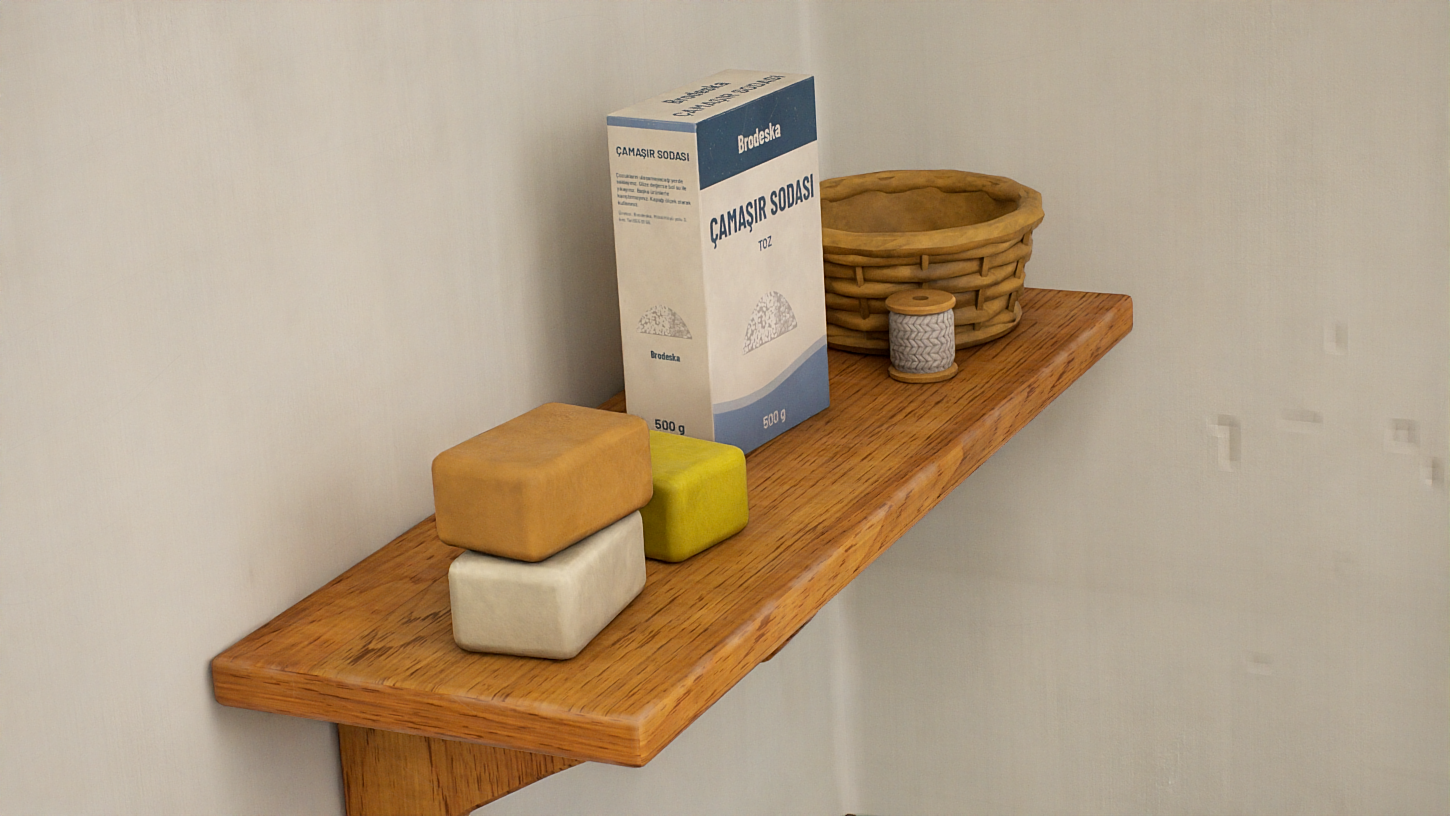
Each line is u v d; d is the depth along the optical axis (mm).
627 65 1414
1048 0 1530
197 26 1108
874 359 1443
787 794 1649
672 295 1290
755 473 1300
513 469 1103
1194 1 1497
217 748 1158
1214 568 1582
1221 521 1573
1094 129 1540
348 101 1202
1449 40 1449
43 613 1057
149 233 1093
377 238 1229
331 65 1189
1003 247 1431
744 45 1527
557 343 1374
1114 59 1524
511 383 1339
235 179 1138
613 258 1417
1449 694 1546
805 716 1663
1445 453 1510
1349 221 1496
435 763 1209
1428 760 1562
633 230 1292
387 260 1238
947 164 1581
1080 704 1640
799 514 1249
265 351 1165
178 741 1135
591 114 1386
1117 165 1540
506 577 1111
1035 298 1524
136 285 1089
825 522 1239
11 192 1023
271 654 1140
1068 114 1543
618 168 1287
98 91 1060
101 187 1066
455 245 1286
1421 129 1467
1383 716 1566
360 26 1205
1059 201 1559
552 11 1345
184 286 1114
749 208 1302
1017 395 1384
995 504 1627
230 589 1157
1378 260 1495
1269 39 1487
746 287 1307
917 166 1589
